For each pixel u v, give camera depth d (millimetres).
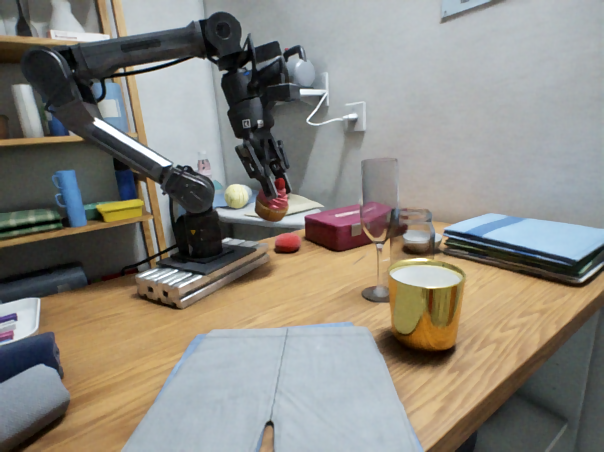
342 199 1264
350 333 448
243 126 582
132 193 1691
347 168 1207
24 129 1285
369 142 1099
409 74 932
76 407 363
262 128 607
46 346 392
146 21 1711
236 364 404
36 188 1580
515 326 445
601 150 641
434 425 308
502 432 752
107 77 587
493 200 821
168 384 380
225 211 1306
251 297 583
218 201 1526
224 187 2106
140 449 300
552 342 426
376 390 348
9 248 1564
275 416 325
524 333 429
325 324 478
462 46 804
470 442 671
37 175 1574
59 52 526
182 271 612
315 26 1187
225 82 585
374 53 1011
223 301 576
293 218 1115
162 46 549
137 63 571
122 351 456
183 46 555
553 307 482
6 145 1243
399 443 287
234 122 591
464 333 438
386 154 1054
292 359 406
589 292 515
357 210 878
